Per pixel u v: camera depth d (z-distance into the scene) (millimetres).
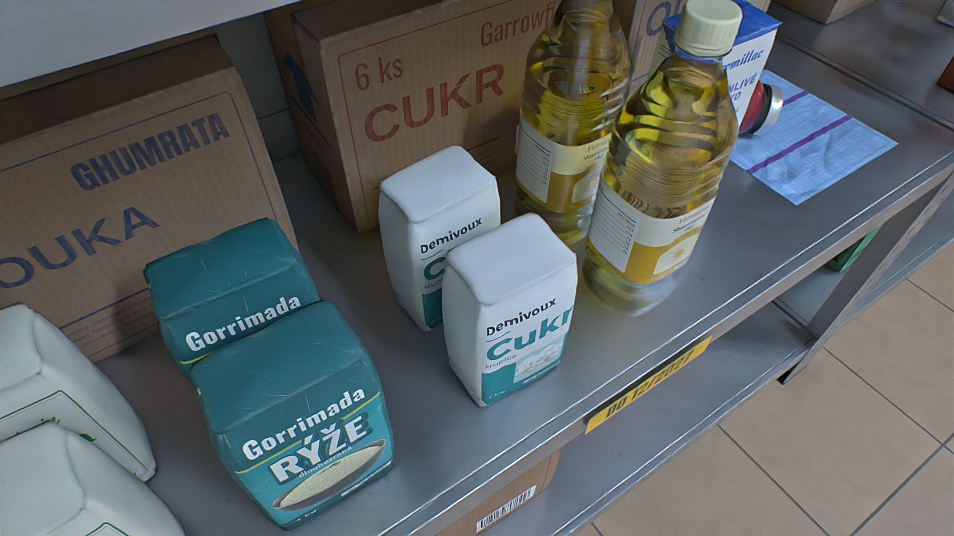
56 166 399
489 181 463
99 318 496
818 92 789
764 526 968
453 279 415
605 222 499
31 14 109
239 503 448
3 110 393
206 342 384
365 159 554
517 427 487
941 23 905
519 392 507
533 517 859
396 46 493
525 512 864
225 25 584
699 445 1055
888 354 1175
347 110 507
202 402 322
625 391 520
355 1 490
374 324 551
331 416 355
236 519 440
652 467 908
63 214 422
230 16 130
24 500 290
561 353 501
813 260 610
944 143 722
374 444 410
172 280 371
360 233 624
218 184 483
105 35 118
